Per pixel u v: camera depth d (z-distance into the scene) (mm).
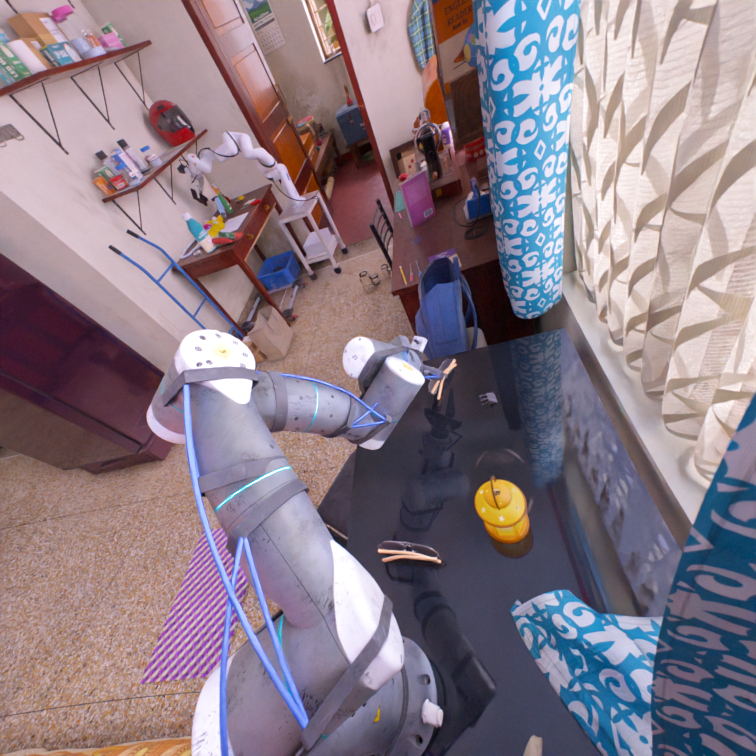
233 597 369
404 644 694
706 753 457
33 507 2720
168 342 2665
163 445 2571
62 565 2252
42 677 1839
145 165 2626
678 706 433
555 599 652
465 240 1576
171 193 2945
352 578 412
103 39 2598
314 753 407
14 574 2345
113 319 2519
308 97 5222
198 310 2661
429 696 642
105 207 2396
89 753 1296
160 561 2008
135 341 2668
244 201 3268
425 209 1800
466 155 2049
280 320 2929
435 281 1390
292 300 3301
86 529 2381
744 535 217
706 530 227
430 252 1619
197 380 459
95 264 2238
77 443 2297
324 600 396
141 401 2502
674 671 391
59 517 2550
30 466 3096
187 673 1585
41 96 2258
